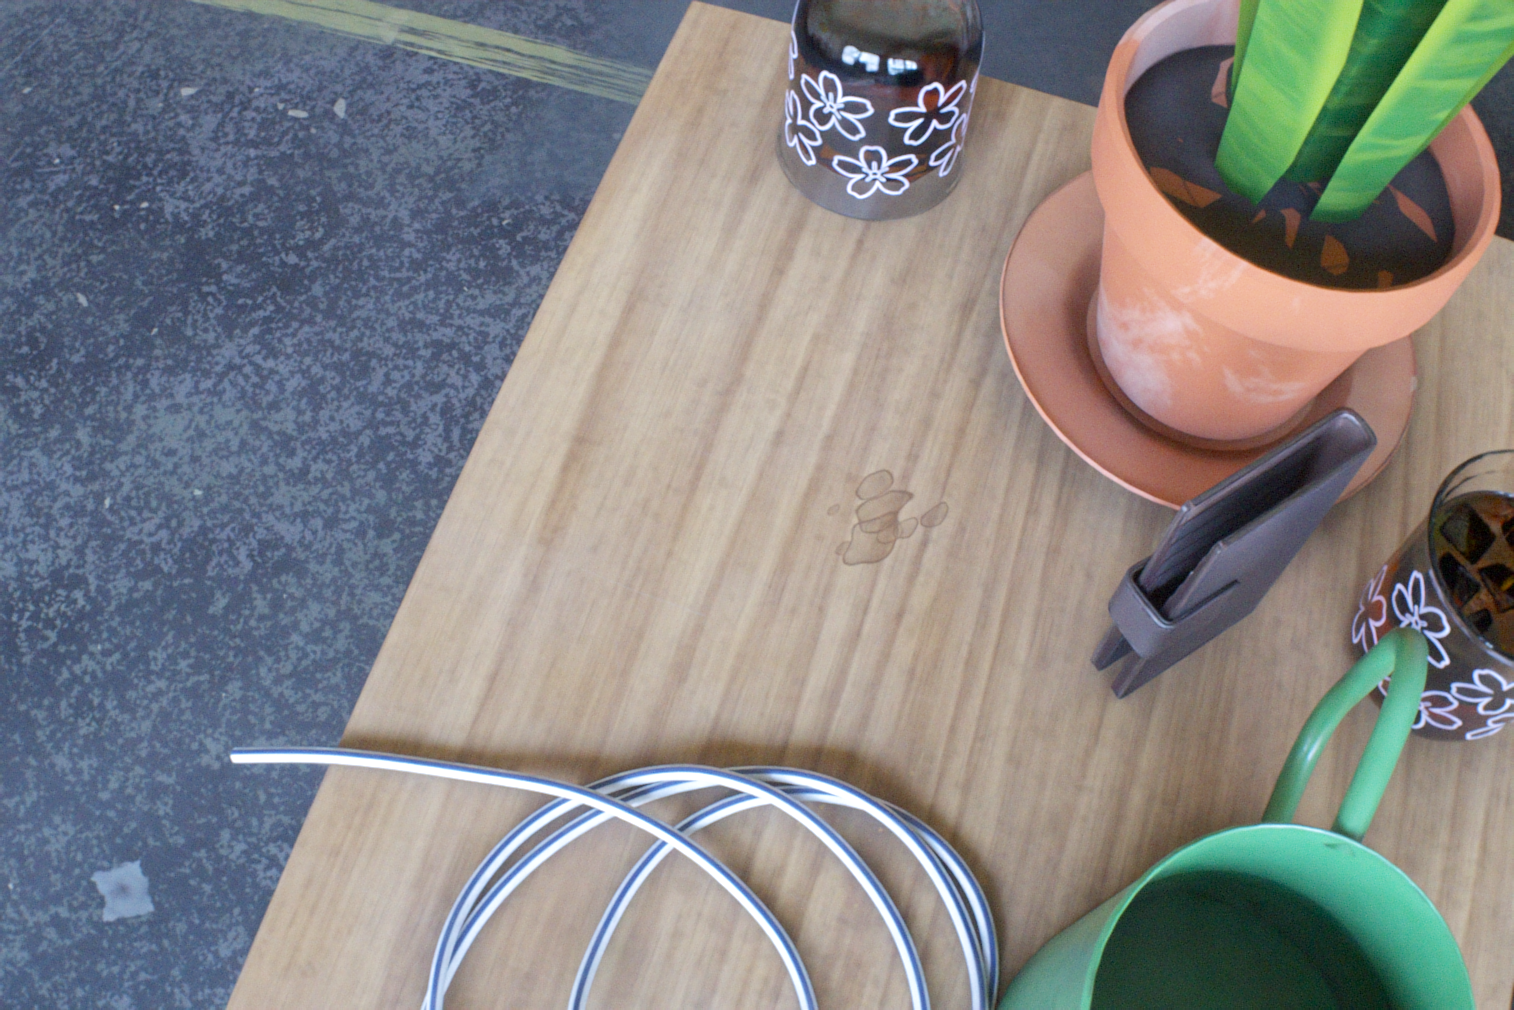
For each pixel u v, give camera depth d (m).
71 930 1.215
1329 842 0.388
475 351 1.516
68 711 1.312
